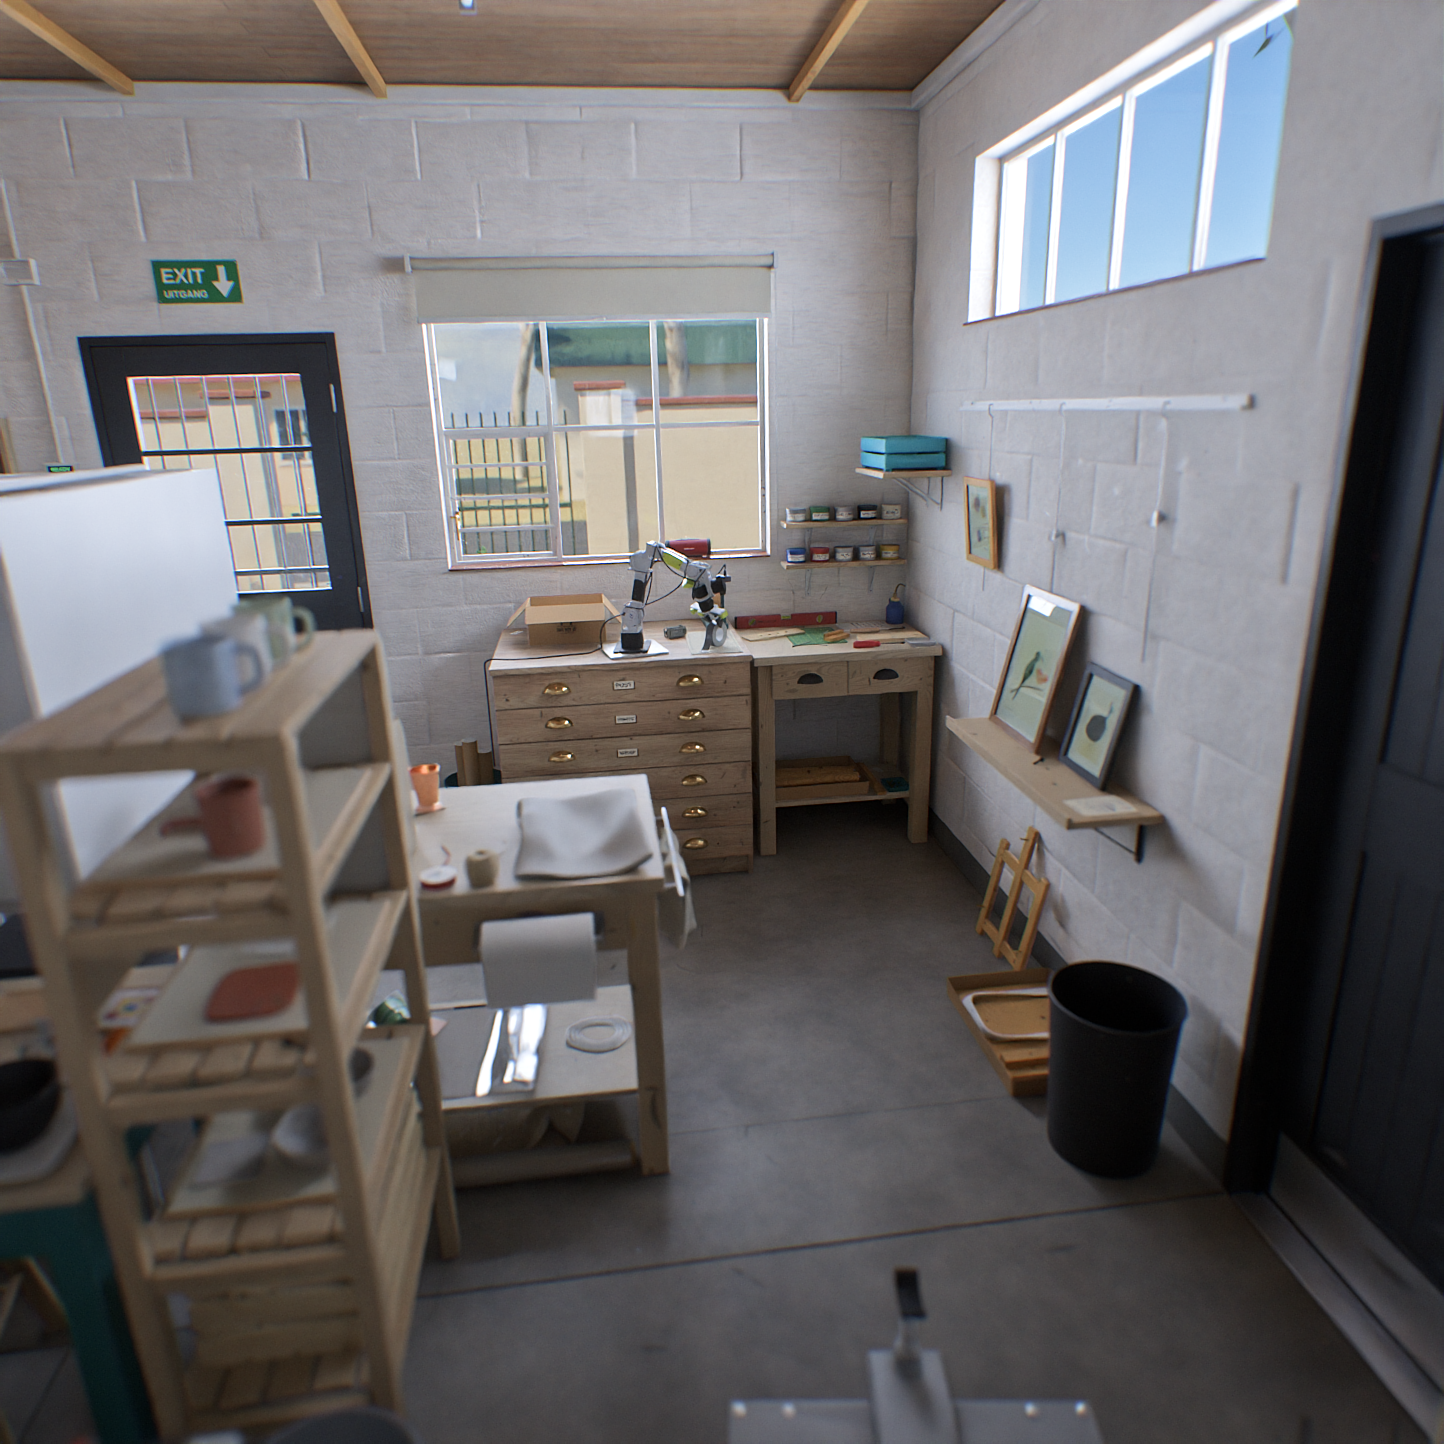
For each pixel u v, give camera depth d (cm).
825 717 450.0
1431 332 167.7
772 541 423.2
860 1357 191.7
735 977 320.6
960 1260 212.7
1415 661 176.3
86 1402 186.9
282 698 136.2
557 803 241.1
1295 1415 178.7
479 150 365.7
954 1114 256.3
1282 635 198.3
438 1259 216.5
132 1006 176.7
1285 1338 193.3
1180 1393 183.2
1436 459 168.7
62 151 348.7
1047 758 284.0
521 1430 179.7
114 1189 137.3
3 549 177.6
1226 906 222.5
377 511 398.0
